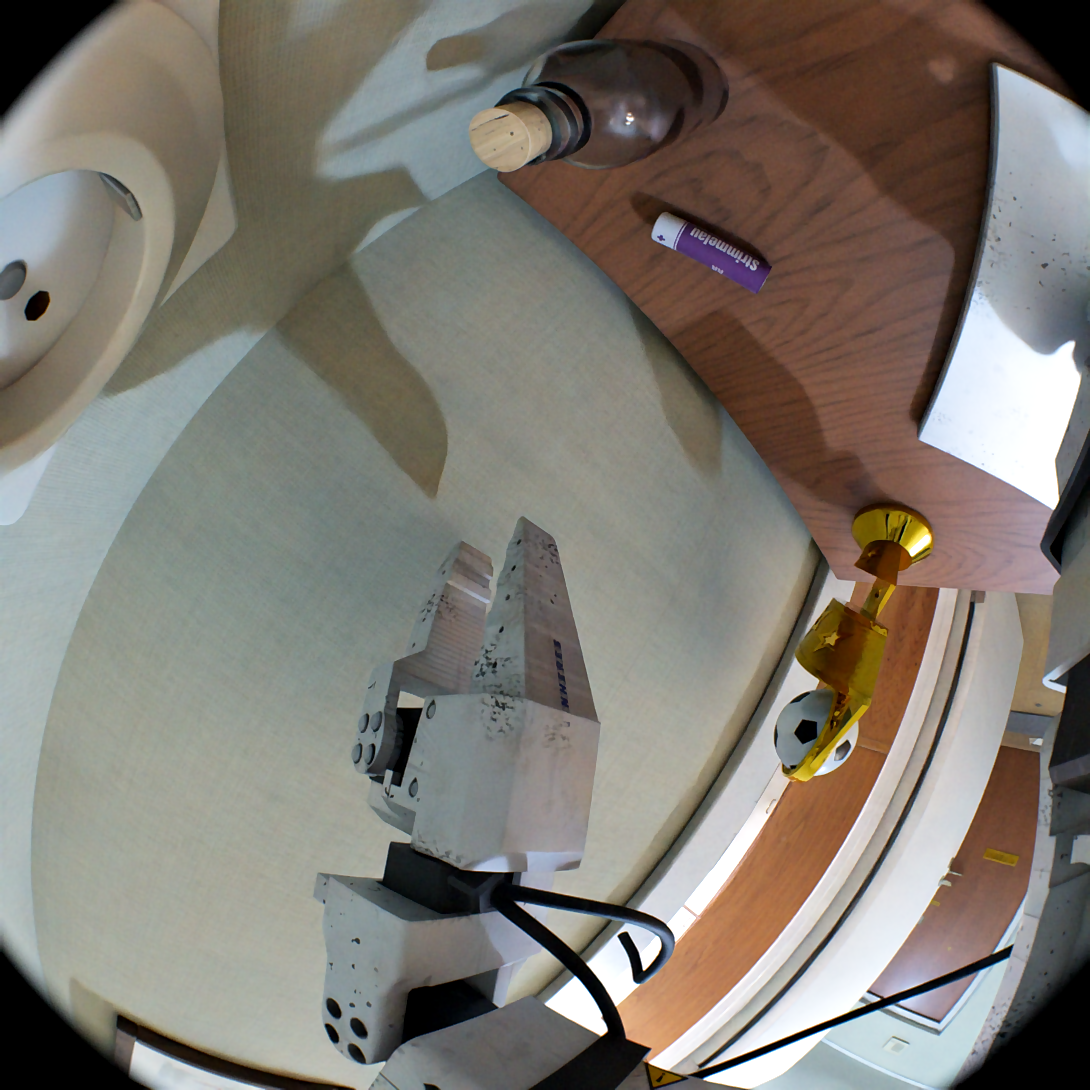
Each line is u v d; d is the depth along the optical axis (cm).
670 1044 53.6
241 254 8.7
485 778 7.5
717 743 26.0
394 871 8.1
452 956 6.3
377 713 10.8
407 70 6.5
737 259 13.3
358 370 16.1
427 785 8.3
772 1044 5.3
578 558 20.8
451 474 18.0
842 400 16.9
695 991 66.2
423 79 7.4
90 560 9.9
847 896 56.5
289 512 15.0
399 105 8.0
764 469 27.5
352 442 16.1
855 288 11.9
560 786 8.2
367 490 16.5
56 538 7.1
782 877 79.9
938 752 63.4
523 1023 5.6
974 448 12.2
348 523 16.1
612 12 7.9
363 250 15.8
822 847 78.2
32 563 6.1
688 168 11.7
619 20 6.7
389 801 9.1
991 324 8.0
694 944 80.0
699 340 19.7
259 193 7.1
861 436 17.7
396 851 8.4
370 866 15.8
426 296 17.3
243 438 14.0
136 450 10.1
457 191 17.6
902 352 12.5
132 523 11.7
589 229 17.1
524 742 8.0
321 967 13.5
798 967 49.9
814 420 19.1
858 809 78.1
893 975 101.9
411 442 17.2
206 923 10.8
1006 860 99.3
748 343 17.9
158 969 7.7
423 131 10.4
